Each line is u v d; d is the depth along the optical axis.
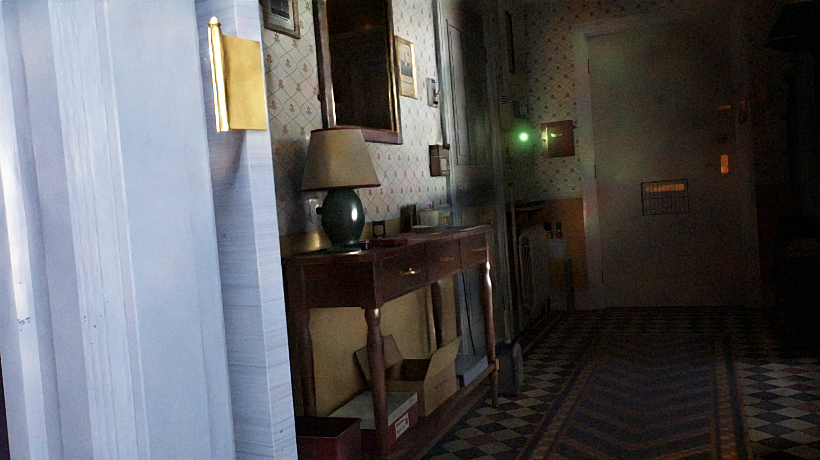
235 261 0.757
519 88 5.438
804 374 3.483
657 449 2.651
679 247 5.416
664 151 5.407
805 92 3.962
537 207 4.917
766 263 5.210
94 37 0.562
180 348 0.612
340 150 2.193
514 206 4.858
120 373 0.571
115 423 0.567
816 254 4.437
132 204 0.570
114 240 0.570
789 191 5.126
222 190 0.759
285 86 2.356
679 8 5.275
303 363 2.260
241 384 0.767
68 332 0.563
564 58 5.622
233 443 0.697
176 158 0.620
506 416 3.175
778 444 2.633
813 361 3.700
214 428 0.664
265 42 2.262
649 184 5.461
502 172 4.733
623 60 5.465
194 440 0.622
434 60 3.710
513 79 5.277
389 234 3.063
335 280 2.207
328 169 2.182
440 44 3.730
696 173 5.338
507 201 4.923
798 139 4.297
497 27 4.930
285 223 2.308
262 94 0.752
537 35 5.685
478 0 4.468
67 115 0.553
